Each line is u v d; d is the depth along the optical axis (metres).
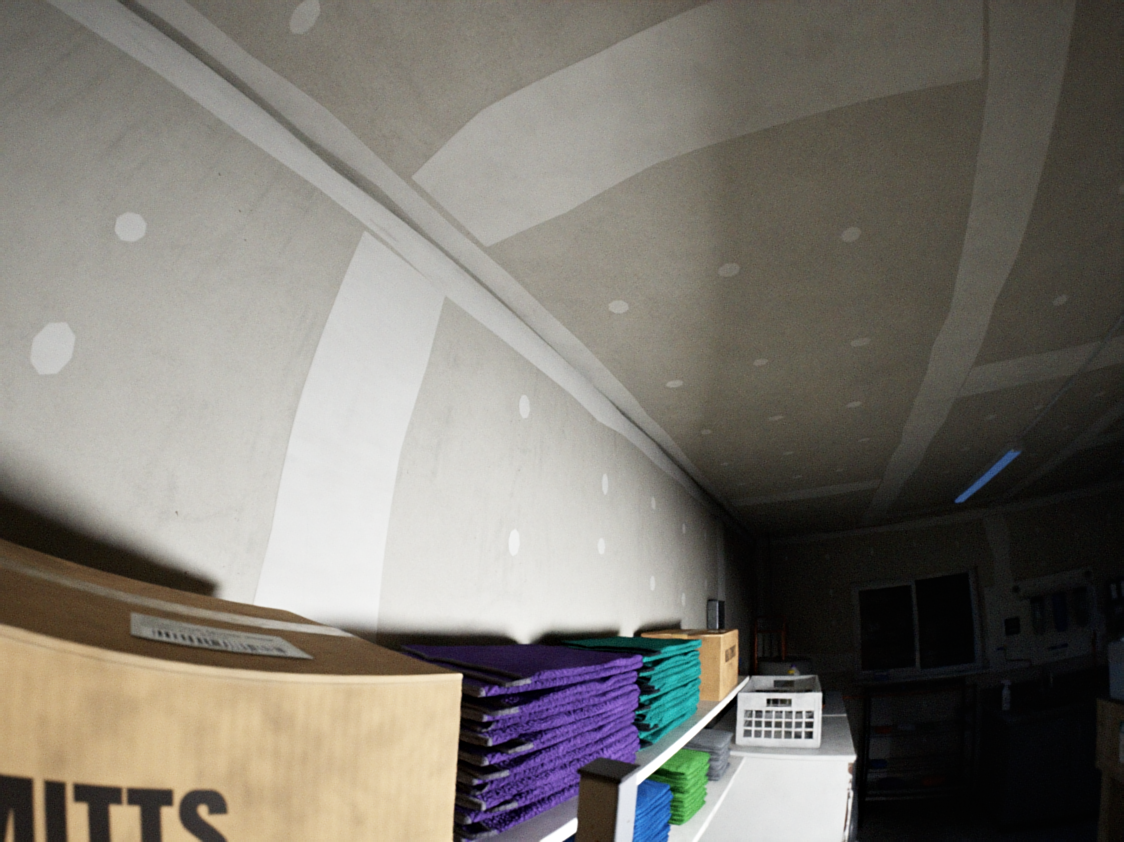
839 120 0.470
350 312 0.619
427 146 0.594
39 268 0.242
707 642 1.127
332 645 0.229
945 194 0.523
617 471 1.358
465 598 0.725
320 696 0.148
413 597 0.632
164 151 0.361
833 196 0.600
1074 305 0.626
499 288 0.926
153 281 0.363
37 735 0.056
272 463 0.481
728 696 1.093
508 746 0.390
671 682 0.782
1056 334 0.739
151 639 0.120
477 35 0.426
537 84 0.495
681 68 0.452
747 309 0.918
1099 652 1.535
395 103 0.517
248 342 0.471
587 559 1.108
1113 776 0.579
